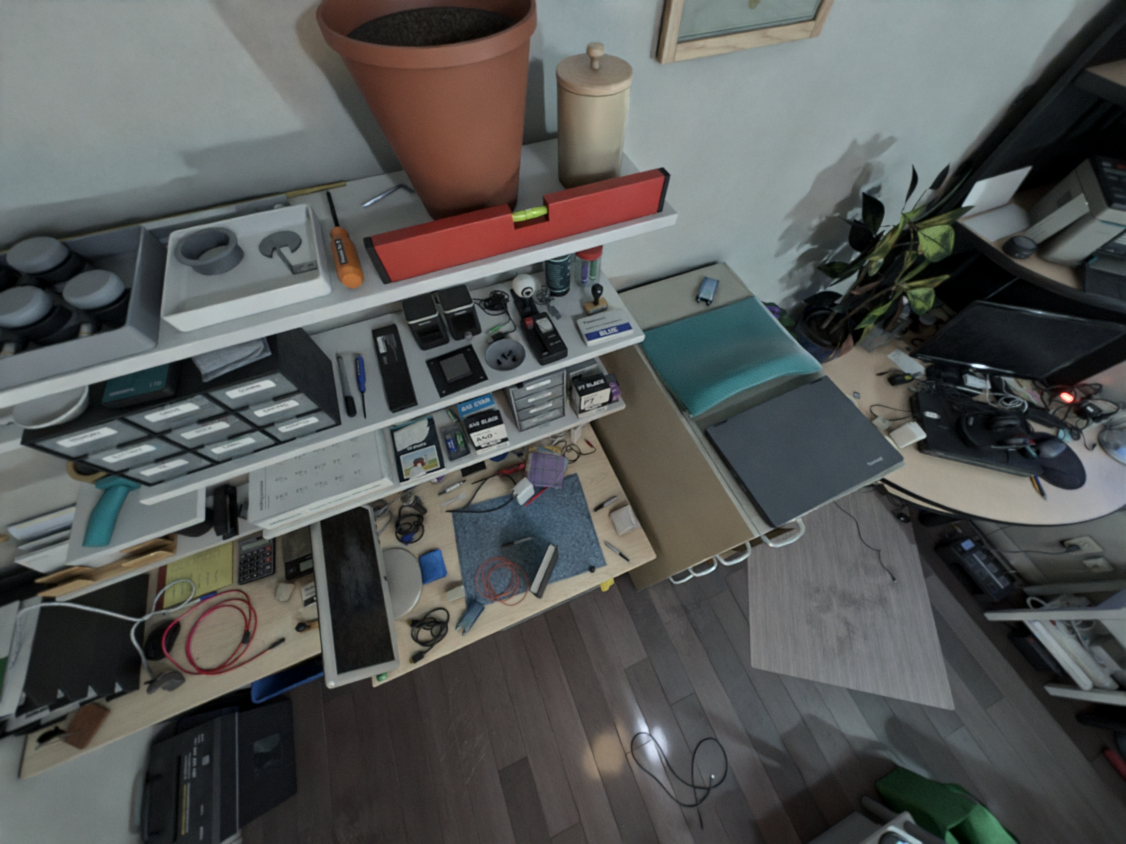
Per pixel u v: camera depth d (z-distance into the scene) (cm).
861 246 111.9
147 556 94.0
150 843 115.4
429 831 146.5
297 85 47.3
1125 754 158.2
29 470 77.3
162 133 46.2
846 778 155.1
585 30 53.9
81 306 39.8
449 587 119.3
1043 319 127.1
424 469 91.9
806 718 164.3
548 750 158.4
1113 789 154.4
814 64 71.2
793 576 191.2
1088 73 88.6
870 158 97.9
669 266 102.0
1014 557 193.0
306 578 120.1
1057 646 162.7
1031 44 87.6
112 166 46.9
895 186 111.8
